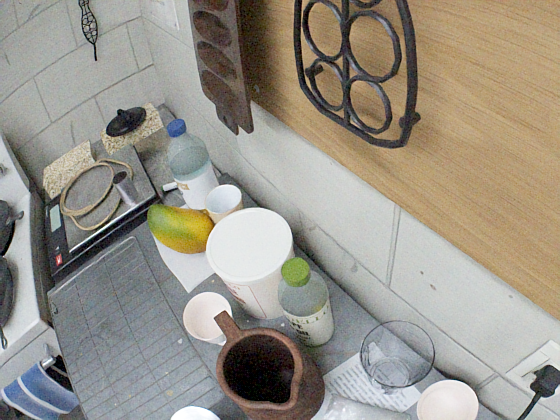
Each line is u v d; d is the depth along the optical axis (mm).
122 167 818
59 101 823
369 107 280
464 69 194
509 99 182
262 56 370
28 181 750
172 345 498
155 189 785
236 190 618
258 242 497
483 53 179
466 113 211
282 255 481
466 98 205
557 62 148
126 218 711
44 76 729
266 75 385
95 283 564
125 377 432
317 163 443
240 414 425
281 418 334
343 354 514
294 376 328
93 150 934
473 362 409
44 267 626
